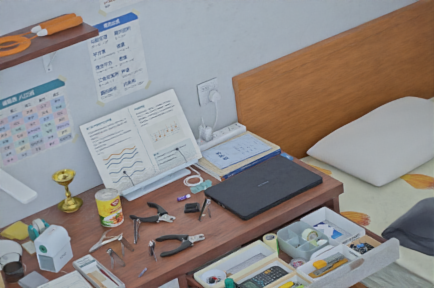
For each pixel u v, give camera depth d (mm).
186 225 3095
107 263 2963
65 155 3285
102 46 3225
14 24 3018
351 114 3942
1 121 3103
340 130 3716
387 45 3929
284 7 3623
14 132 3143
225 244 2988
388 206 3416
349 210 3425
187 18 3386
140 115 3314
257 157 3373
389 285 3285
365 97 3956
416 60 4059
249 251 3080
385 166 3492
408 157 3540
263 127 3688
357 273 2925
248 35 3569
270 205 3113
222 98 3597
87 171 3359
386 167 3491
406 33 3970
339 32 3828
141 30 3294
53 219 3224
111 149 3249
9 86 3079
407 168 3539
